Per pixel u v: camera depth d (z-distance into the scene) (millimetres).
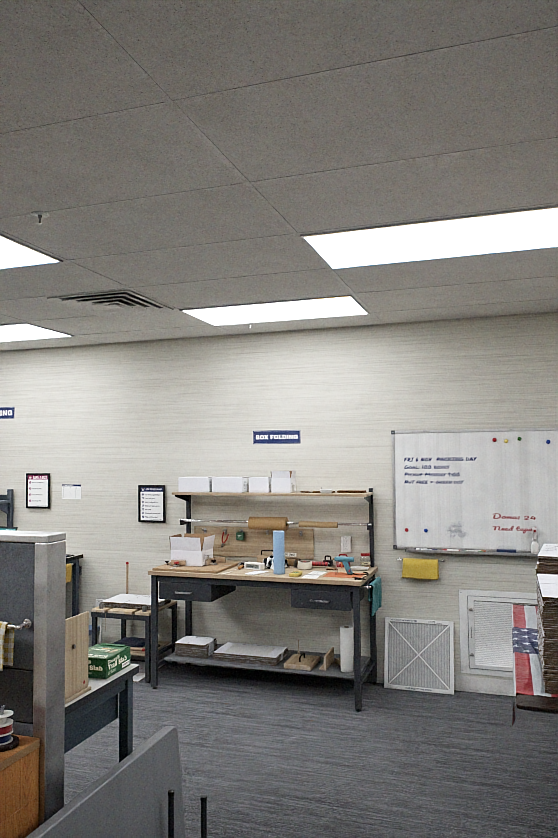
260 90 1883
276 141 2188
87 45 1670
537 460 4830
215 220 2914
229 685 5083
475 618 4916
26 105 1951
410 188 2584
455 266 3659
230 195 2637
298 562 5054
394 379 5197
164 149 2238
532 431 4850
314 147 2233
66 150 2239
